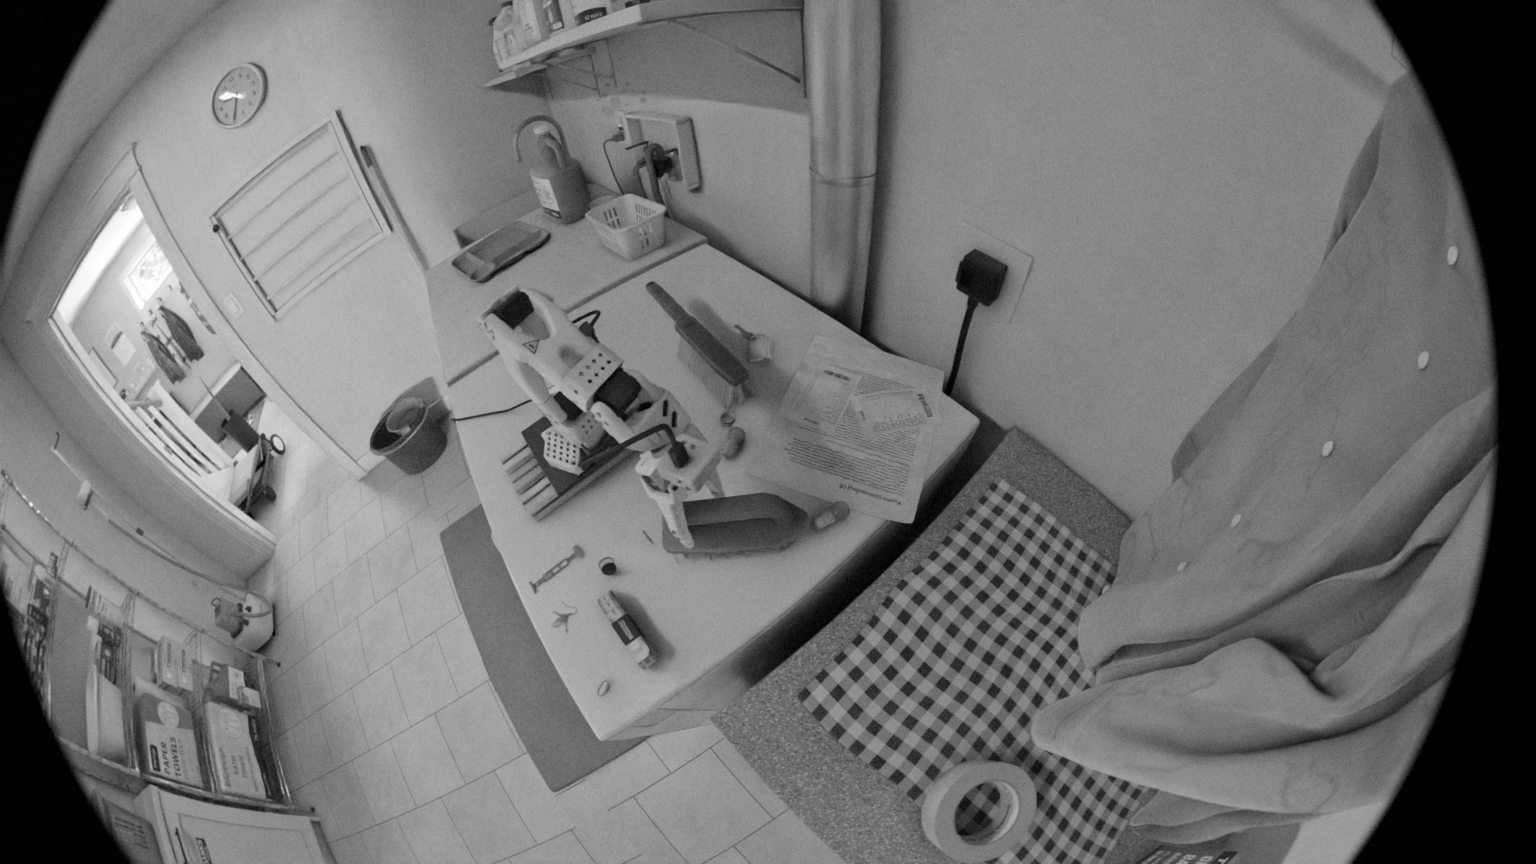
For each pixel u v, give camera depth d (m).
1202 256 0.259
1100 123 0.282
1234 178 0.182
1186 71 0.161
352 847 0.616
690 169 0.931
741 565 0.470
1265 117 0.113
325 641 1.223
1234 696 0.062
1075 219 0.379
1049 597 0.442
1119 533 0.472
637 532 0.506
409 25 0.848
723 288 0.800
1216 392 0.304
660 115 0.880
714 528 0.462
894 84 0.458
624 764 1.027
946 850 0.247
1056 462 0.564
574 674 0.399
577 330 0.367
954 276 0.582
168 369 1.586
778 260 0.934
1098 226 0.358
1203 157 0.202
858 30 0.372
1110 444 0.483
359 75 0.848
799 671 0.439
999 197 0.450
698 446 0.321
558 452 0.525
